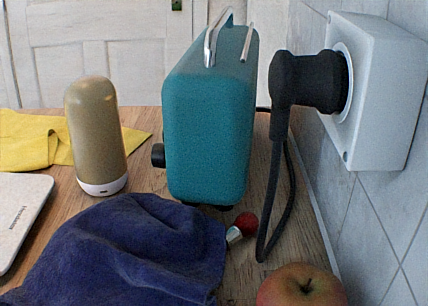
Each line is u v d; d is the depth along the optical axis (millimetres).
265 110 555
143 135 540
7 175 415
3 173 418
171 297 290
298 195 429
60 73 1497
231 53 384
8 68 1446
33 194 386
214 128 334
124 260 283
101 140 374
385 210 233
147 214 352
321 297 229
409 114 187
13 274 304
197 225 345
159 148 383
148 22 1397
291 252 351
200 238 338
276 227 374
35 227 365
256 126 576
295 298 230
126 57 1476
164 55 1485
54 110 622
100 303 272
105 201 347
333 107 209
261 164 485
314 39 411
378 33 175
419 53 168
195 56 373
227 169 356
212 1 1359
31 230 360
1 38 1366
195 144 346
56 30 1388
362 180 277
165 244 321
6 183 401
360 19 208
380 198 242
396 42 165
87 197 416
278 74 203
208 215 397
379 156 201
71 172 458
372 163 204
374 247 247
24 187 396
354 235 288
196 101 322
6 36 1368
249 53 399
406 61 171
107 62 1484
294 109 530
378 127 191
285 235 372
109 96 363
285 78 200
